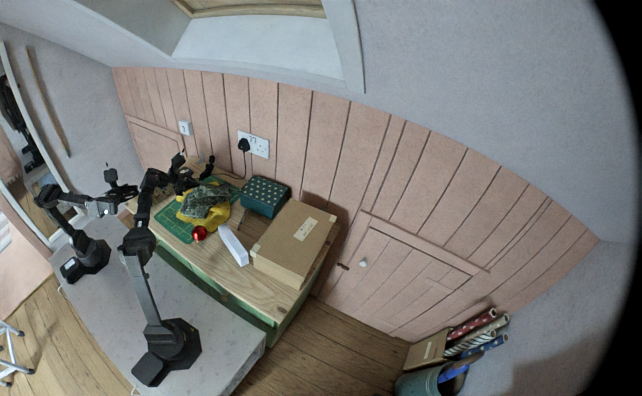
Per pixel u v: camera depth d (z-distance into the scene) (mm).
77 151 1384
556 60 75
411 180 619
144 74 1129
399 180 649
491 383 371
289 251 704
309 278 751
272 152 925
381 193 719
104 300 809
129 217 1976
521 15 80
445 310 774
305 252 698
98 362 1039
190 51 736
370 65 389
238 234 898
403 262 793
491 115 274
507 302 507
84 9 448
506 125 260
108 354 640
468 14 141
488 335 478
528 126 208
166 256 1190
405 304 912
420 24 212
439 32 203
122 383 966
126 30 590
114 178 742
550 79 103
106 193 785
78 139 1357
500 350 448
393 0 200
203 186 964
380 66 373
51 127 1145
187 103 1060
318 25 526
